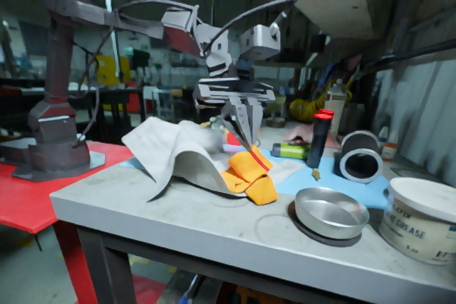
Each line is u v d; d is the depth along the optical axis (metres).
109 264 0.359
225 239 0.246
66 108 0.536
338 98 0.712
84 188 0.329
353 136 0.476
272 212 0.294
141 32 0.386
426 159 0.531
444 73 0.511
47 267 1.167
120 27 0.390
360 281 0.216
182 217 0.272
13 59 2.443
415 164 0.524
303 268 0.230
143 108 3.805
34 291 1.036
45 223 0.363
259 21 2.252
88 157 0.592
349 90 0.858
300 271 0.233
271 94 0.372
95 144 0.783
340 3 0.524
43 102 0.495
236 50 5.297
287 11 0.239
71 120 0.572
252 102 0.339
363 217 0.254
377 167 0.382
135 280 1.107
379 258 0.223
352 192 0.361
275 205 0.311
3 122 1.686
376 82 0.894
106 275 0.363
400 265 0.216
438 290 0.197
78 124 3.785
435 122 0.515
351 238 0.242
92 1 5.852
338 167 0.473
